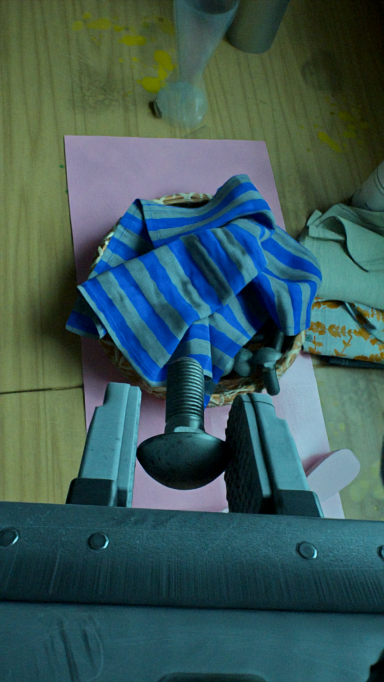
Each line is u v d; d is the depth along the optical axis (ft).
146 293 1.452
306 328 1.555
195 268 1.461
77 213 1.727
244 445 0.456
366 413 1.703
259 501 0.385
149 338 1.391
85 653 0.243
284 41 2.220
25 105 1.835
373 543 0.324
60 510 0.318
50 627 0.252
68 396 1.521
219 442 0.463
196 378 0.533
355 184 2.029
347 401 1.703
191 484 0.468
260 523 0.327
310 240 1.845
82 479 0.364
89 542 0.299
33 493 1.413
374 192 1.780
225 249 1.423
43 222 1.695
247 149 1.969
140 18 2.092
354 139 2.110
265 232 1.510
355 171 2.052
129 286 1.442
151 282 1.453
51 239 1.680
